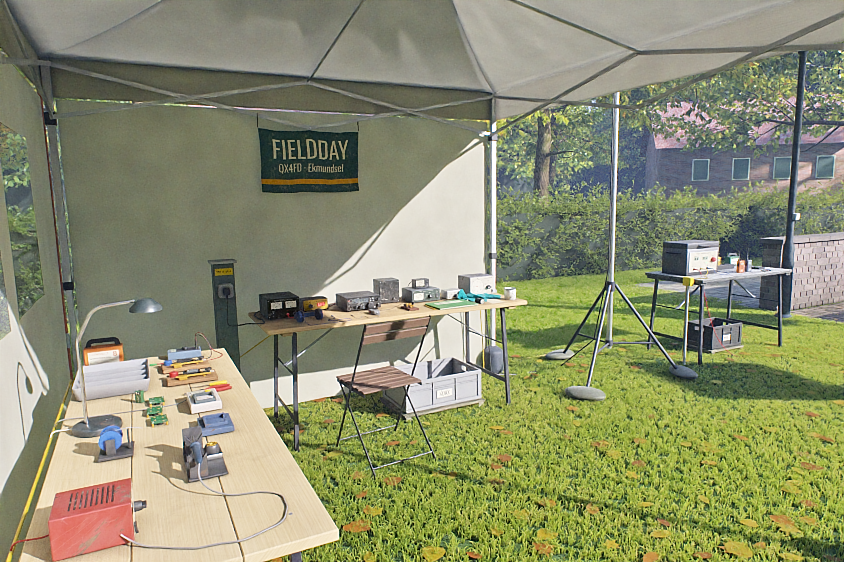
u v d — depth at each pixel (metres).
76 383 2.198
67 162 3.347
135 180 3.516
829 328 6.179
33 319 2.442
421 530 2.544
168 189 3.604
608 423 3.717
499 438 3.511
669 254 5.215
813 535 2.441
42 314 2.663
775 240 7.005
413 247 4.426
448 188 4.503
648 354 5.308
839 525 2.530
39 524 1.308
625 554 2.381
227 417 1.878
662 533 2.489
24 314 2.261
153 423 1.860
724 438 3.491
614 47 3.264
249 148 3.796
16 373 1.974
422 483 2.954
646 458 3.207
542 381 4.573
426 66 3.890
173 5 2.954
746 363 4.971
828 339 5.740
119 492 1.256
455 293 4.118
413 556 2.392
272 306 3.496
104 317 3.530
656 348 5.486
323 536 1.253
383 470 3.111
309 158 3.927
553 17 2.915
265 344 4.000
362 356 4.352
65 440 1.771
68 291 3.384
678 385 4.460
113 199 3.475
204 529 1.276
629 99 30.438
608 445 3.421
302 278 4.054
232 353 3.480
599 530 2.546
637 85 3.292
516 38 3.441
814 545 2.374
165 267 3.649
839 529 2.503
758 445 3.326
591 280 9.948
